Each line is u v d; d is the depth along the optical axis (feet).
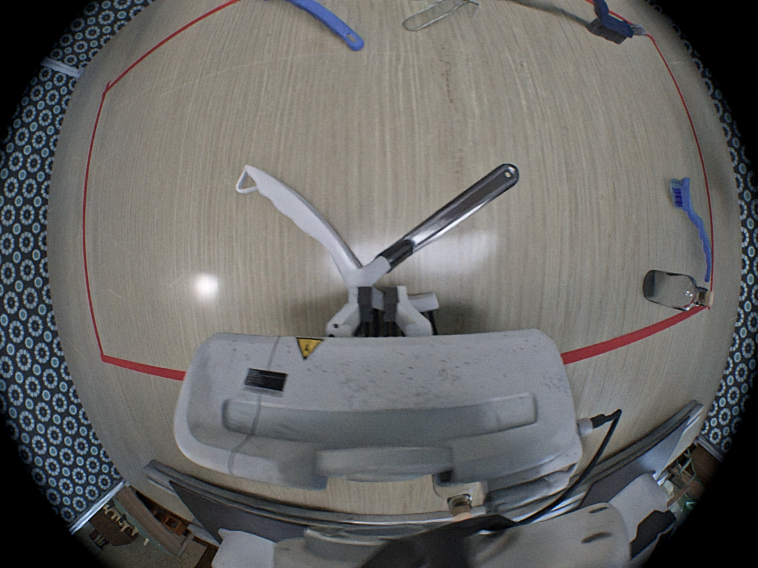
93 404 1.005
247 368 0.356
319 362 0.371
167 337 0.800
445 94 0.622
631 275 0.625
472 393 0.329
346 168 0.674
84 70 0.693
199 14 0.615
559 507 0.626
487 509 0.243
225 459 0.224
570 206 0.628
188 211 0.729
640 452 0.615
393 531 0.254
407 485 0.790
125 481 1.126
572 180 0.616
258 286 0.735
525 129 0.612
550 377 0.332
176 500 1.025
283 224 0.707
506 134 0.621
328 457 0.249
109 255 0.795
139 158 0.725
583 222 0.628
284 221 0.705
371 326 0.721
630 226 0.605
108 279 0.811
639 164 0.565
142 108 0.698
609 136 0.571
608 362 0.669
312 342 0.398
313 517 0.807
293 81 0.650
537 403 0.303
